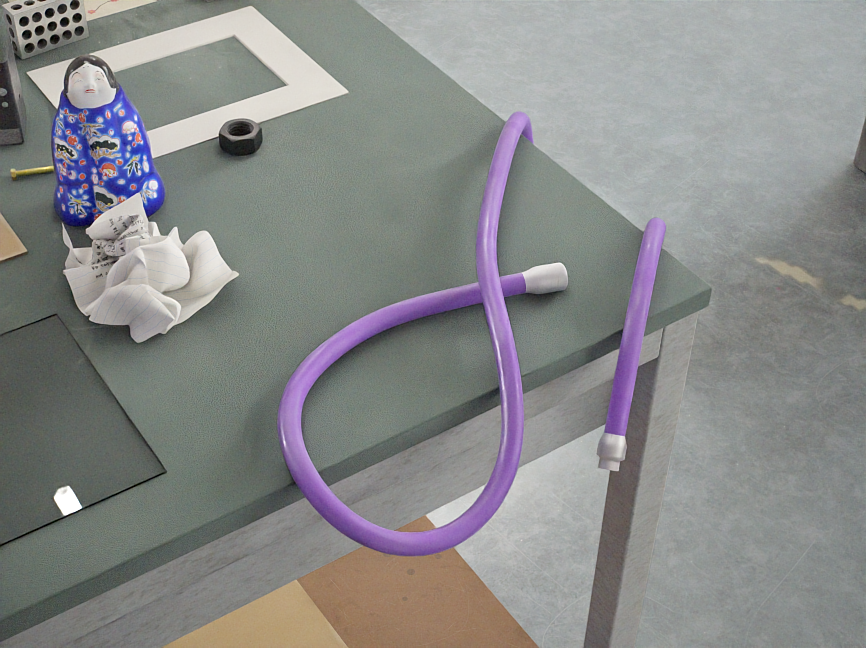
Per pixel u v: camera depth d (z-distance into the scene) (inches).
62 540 37.19
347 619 68.32
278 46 56.33
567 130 112.70
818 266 100.18
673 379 47.92
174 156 50.55
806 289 98.23
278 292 44.97
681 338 46.65
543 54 121.50
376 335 43.51
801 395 90.22
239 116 52.47
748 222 103.94
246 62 55.48
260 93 53.80
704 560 79.93
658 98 116.52
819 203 105.88
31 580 36.18
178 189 49.05
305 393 40.65
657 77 119.00
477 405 41.76
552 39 123.45
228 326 43.70
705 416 88.63
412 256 46.47
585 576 78.92
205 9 58.59
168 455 39.55
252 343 43.13
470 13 126.66
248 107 52.94
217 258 45.13
